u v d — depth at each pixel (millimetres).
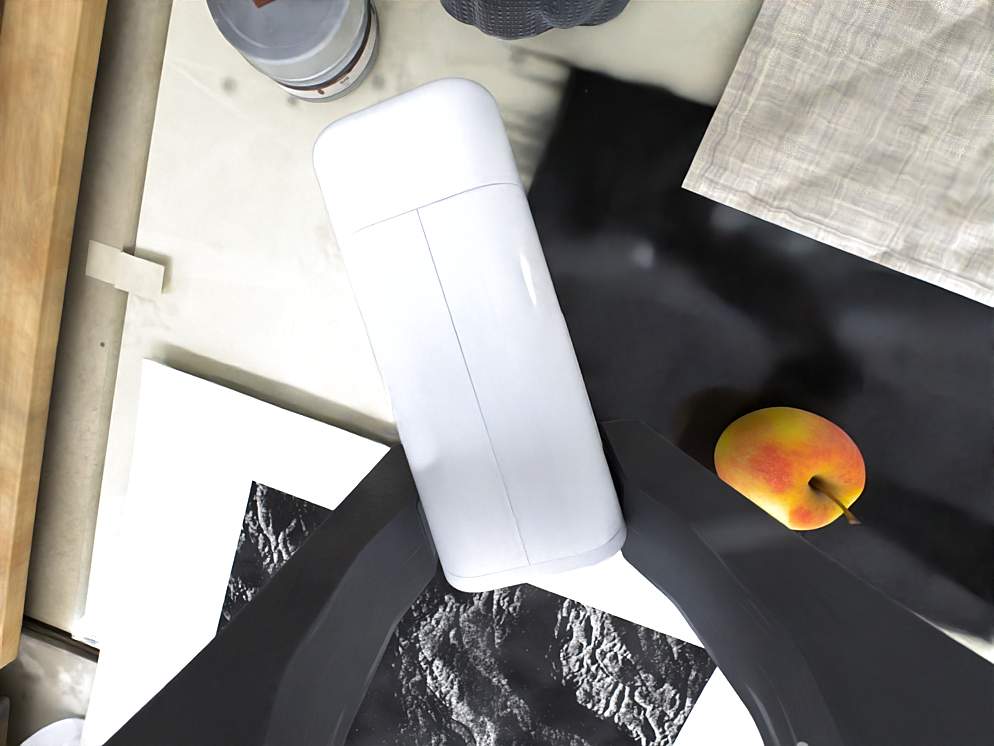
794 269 200
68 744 297
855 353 204
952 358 200
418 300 64
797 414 175
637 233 204
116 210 233
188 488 251
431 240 63
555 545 69
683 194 199
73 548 276
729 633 59
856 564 222
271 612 58
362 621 67
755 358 209
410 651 257
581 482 67
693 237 202
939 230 190
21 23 193
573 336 215
